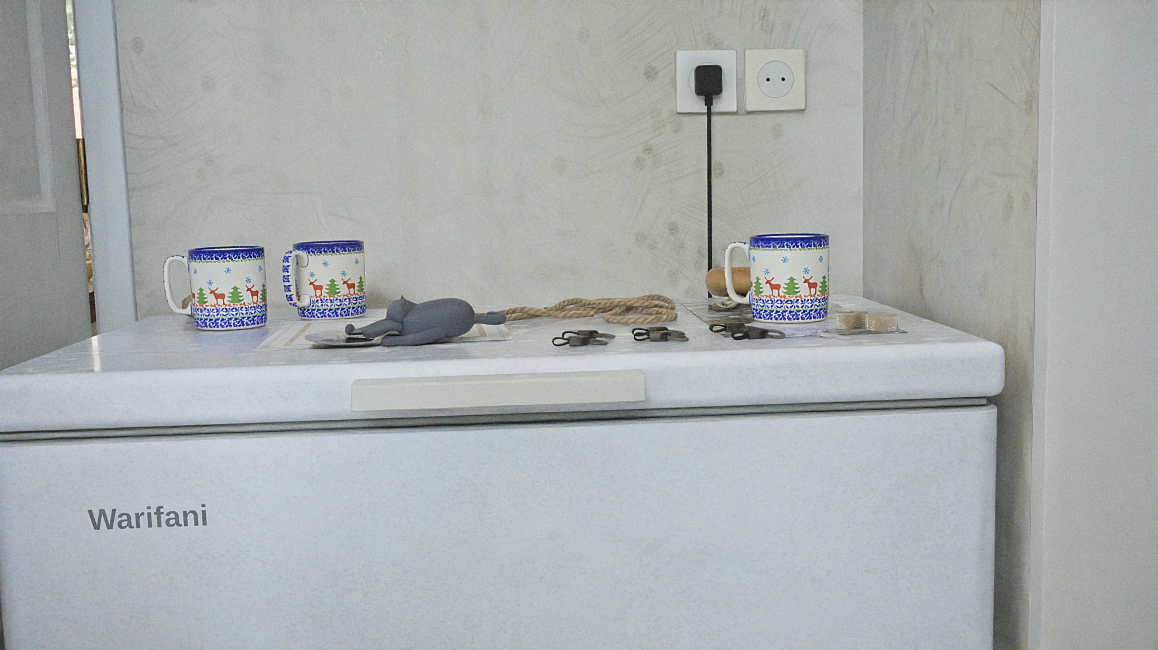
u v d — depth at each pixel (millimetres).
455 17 1653
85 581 1121
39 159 1530
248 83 1650
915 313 1498
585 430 1126
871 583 1159
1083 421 1133
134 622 1128
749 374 1123
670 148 1689
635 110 1680
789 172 1701
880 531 1153
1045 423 1133
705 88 1645
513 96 1670
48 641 1126
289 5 1640
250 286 1403
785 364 1124
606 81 1673
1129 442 1138
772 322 1316
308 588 1132
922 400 1151
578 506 1135
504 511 1132
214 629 1133
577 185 1689
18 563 1116
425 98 1664
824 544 1152
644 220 1700
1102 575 1153
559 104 1674
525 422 1140
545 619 1147
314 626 1137
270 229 1676
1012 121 1185
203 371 1105
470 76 1664
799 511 1146
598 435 1128
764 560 1151
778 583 1154
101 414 1099
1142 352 1128
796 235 1370
